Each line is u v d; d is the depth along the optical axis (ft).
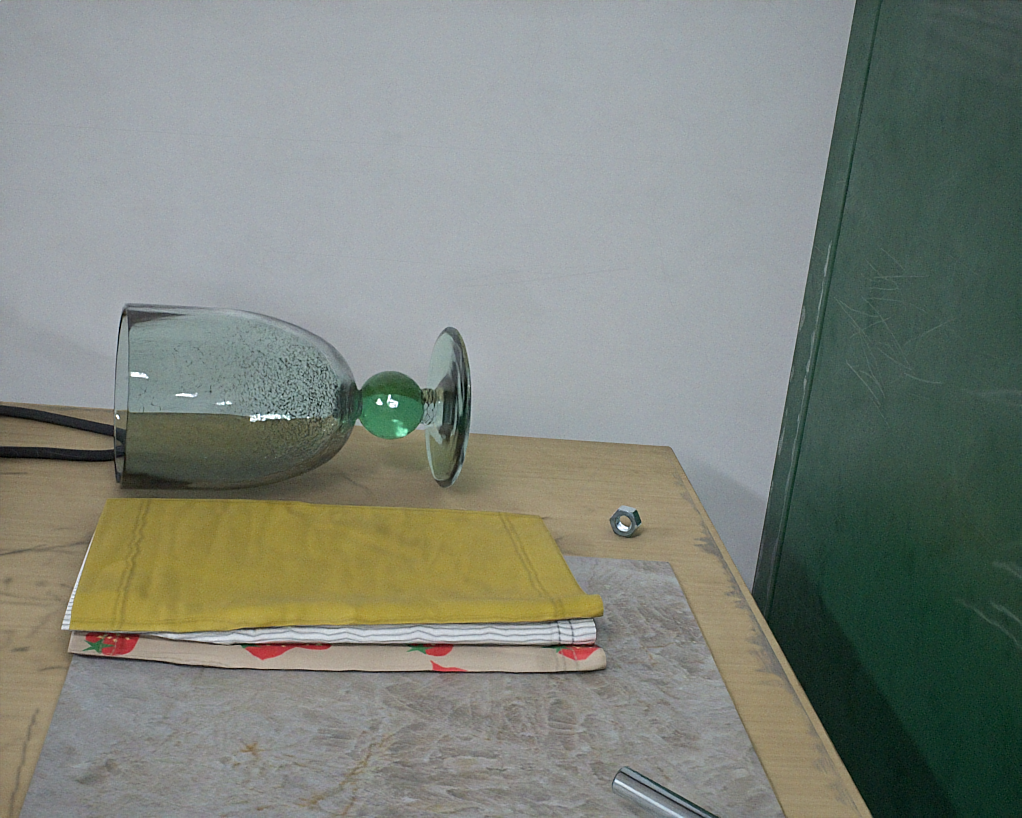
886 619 2.305
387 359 2.845
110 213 2.708
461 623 2.013
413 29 2.649
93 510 2.339
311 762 1.751
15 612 2.015
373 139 2.706
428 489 2.557
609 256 2.818
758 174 2.791
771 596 2.871
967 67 2.148
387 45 2.654
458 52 2.669
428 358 2.852
